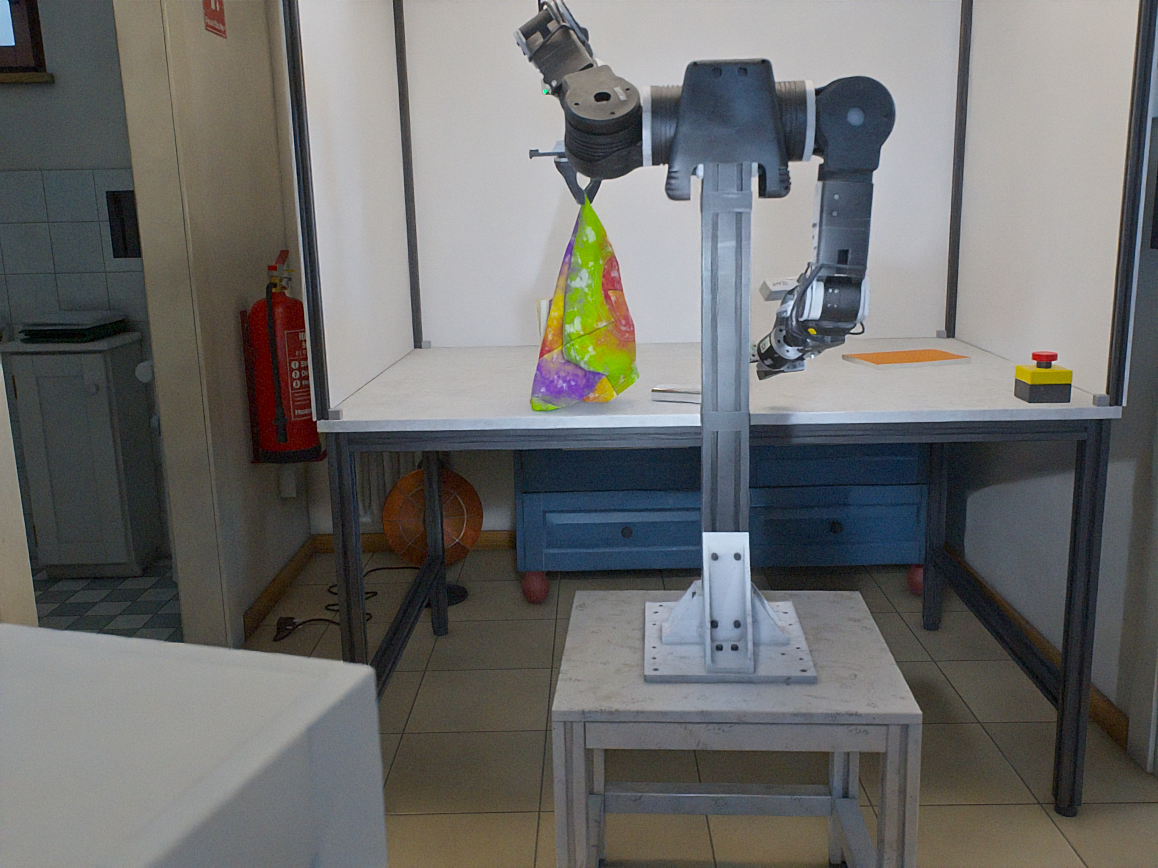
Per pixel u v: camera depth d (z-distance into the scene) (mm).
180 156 2365
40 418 3064
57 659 778
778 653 1420
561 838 1337
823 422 1728
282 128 3124
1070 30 1885
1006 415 1718
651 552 2843
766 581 3043
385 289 2286
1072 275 1888
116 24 2308
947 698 2319
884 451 2788
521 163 2508
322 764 689
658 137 1301
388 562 3281
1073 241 1882
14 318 3237
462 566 3229
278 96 3105
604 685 1361
